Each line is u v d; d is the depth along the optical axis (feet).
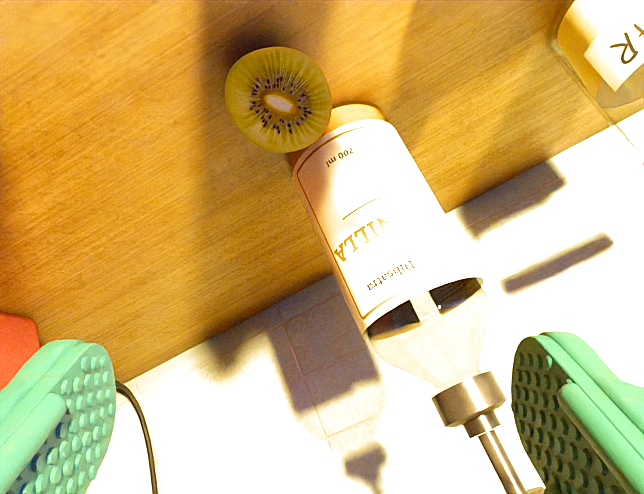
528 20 1.065
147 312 1.561
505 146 1.531
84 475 0.334
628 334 1.515
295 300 1.901
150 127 0.914
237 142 1.041
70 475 0.320
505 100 1.304
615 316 1.540
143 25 0.739
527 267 1.665
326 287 1.876
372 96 1.082
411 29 0.956
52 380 0.306
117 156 0.944
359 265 0.925
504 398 0.866
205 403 1.899
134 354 1.814
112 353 1.730
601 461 0.269
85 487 0.341
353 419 1.705
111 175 0.981
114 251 1.208
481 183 1.700
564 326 1.578
